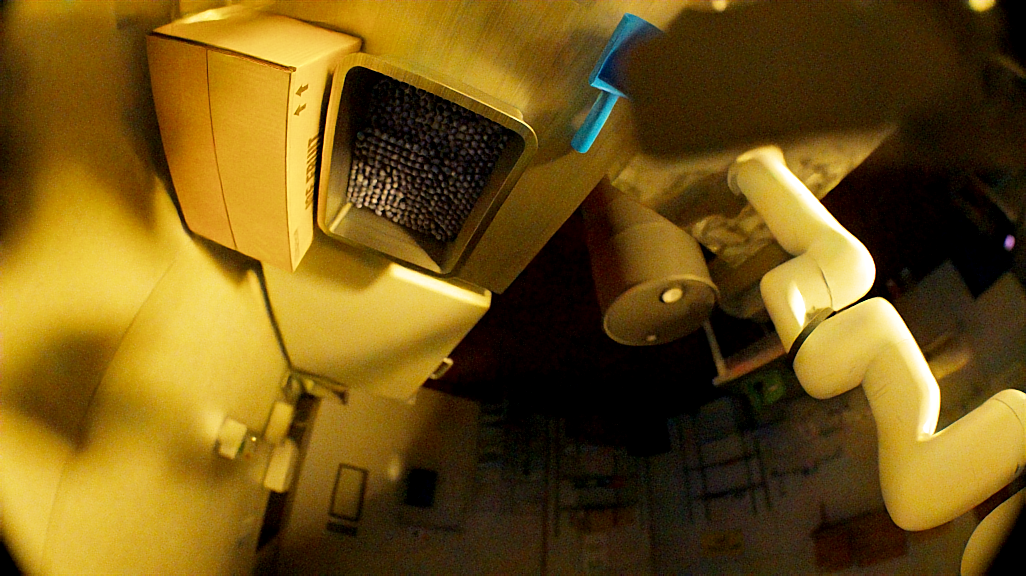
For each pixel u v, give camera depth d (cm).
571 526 317.5
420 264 53.9
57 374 14.2
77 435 16.2
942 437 8.2
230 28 22.1
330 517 209.7
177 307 44.5
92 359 21.5
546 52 35.1
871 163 107.6
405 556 227.1
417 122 42.6
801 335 26.5
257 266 81.1
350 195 51.4
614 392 374.1
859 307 22.9
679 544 300.4
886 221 133.5
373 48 34.8
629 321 111.6
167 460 41.4
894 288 171.9
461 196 50.8
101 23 10.0
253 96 23.8
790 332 28.6
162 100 21.9
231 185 32.5
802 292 29.4
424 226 56.4
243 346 83.6
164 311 40.2
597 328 253.6
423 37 34.0
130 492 26.2
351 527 212.7
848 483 160.5
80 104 12.3
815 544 144.6
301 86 25.6
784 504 213.4
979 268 78.6
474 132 43.1
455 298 76.3
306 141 33.1
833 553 122.8
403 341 96.6
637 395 384.1
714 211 55.6
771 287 33.1
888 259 160.3
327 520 206.6
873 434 159.5
